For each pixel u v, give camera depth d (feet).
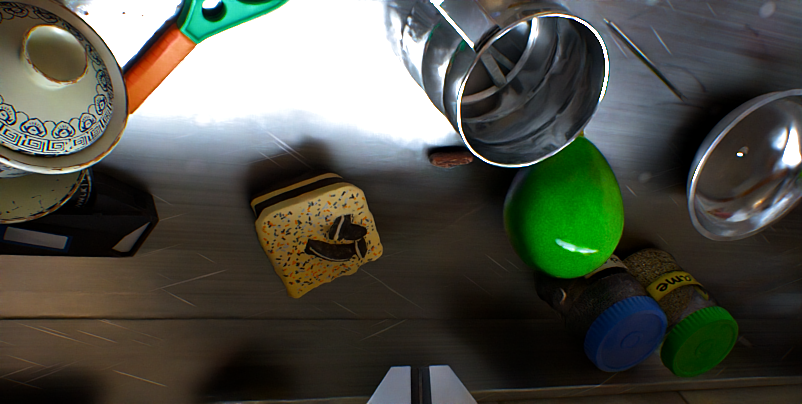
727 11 2.187
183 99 1.761
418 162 2.087
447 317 2.446
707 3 2.147
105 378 1.839
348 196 1.892
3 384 1.737
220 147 1.857
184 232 1.946
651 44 2.154
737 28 2.234
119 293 1.974
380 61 1.886
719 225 2.523
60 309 1.938
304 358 2.100
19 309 1.897
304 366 2.075
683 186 2.510
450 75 1.679
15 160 1.296
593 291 2.296
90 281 1.926
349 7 1.785
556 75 1.907
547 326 2.579
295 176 1.974
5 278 1.841
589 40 1.746
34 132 1.314
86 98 1.385
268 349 2.087
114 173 1.797
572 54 1.848
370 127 1.975
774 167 2.542
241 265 2.061
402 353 2.241
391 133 2.007
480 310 2.482
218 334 2.075
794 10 2.275
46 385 1.771
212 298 2.085
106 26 1.618
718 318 2.349
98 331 1.954
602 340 2.198
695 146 2.431
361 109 1.938
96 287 1.941
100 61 1.452
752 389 2.735
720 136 2.240
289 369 2.049
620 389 2.451
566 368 2.421
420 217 2.191
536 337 2.508
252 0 1.679
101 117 1.412
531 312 2.575
